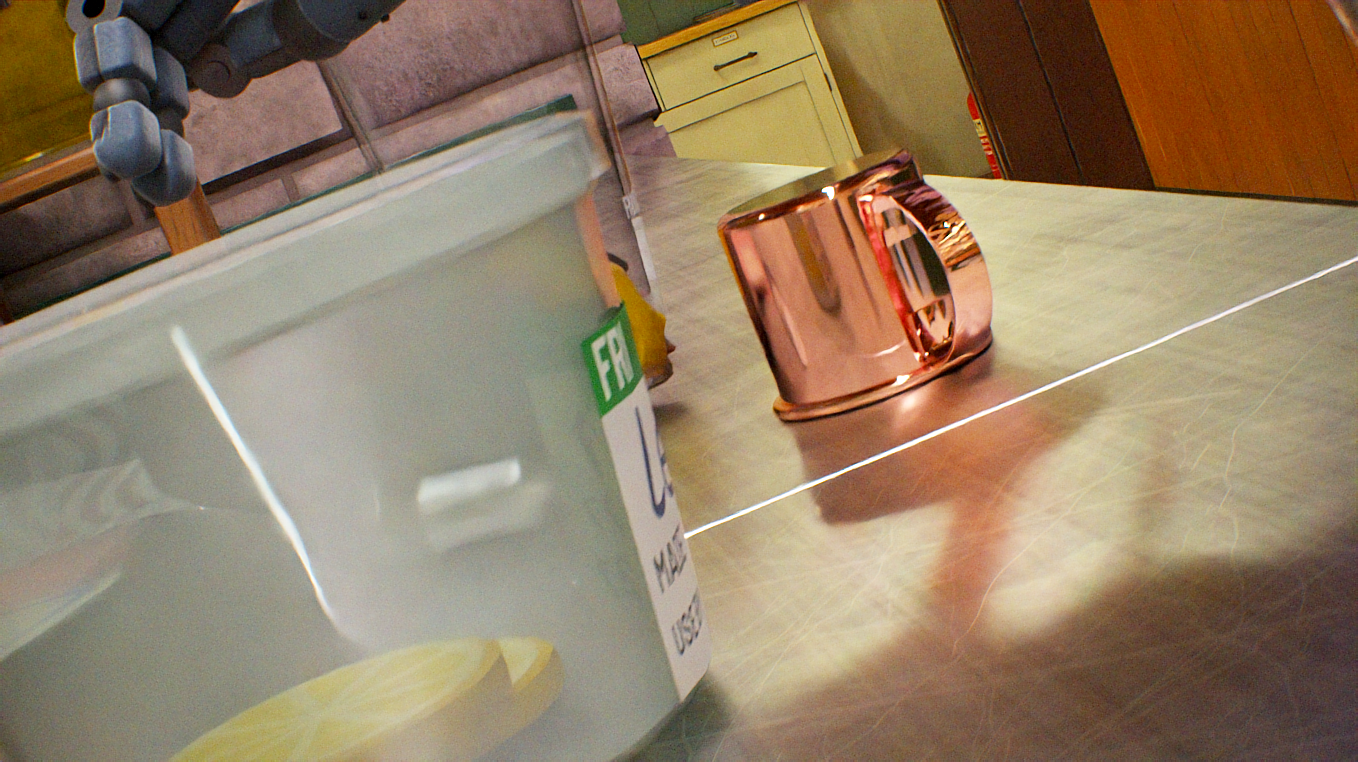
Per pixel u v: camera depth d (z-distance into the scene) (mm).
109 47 595
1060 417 416
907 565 359
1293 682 253
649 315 606
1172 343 439
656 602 317
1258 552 301
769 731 306
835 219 486
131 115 589
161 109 613
